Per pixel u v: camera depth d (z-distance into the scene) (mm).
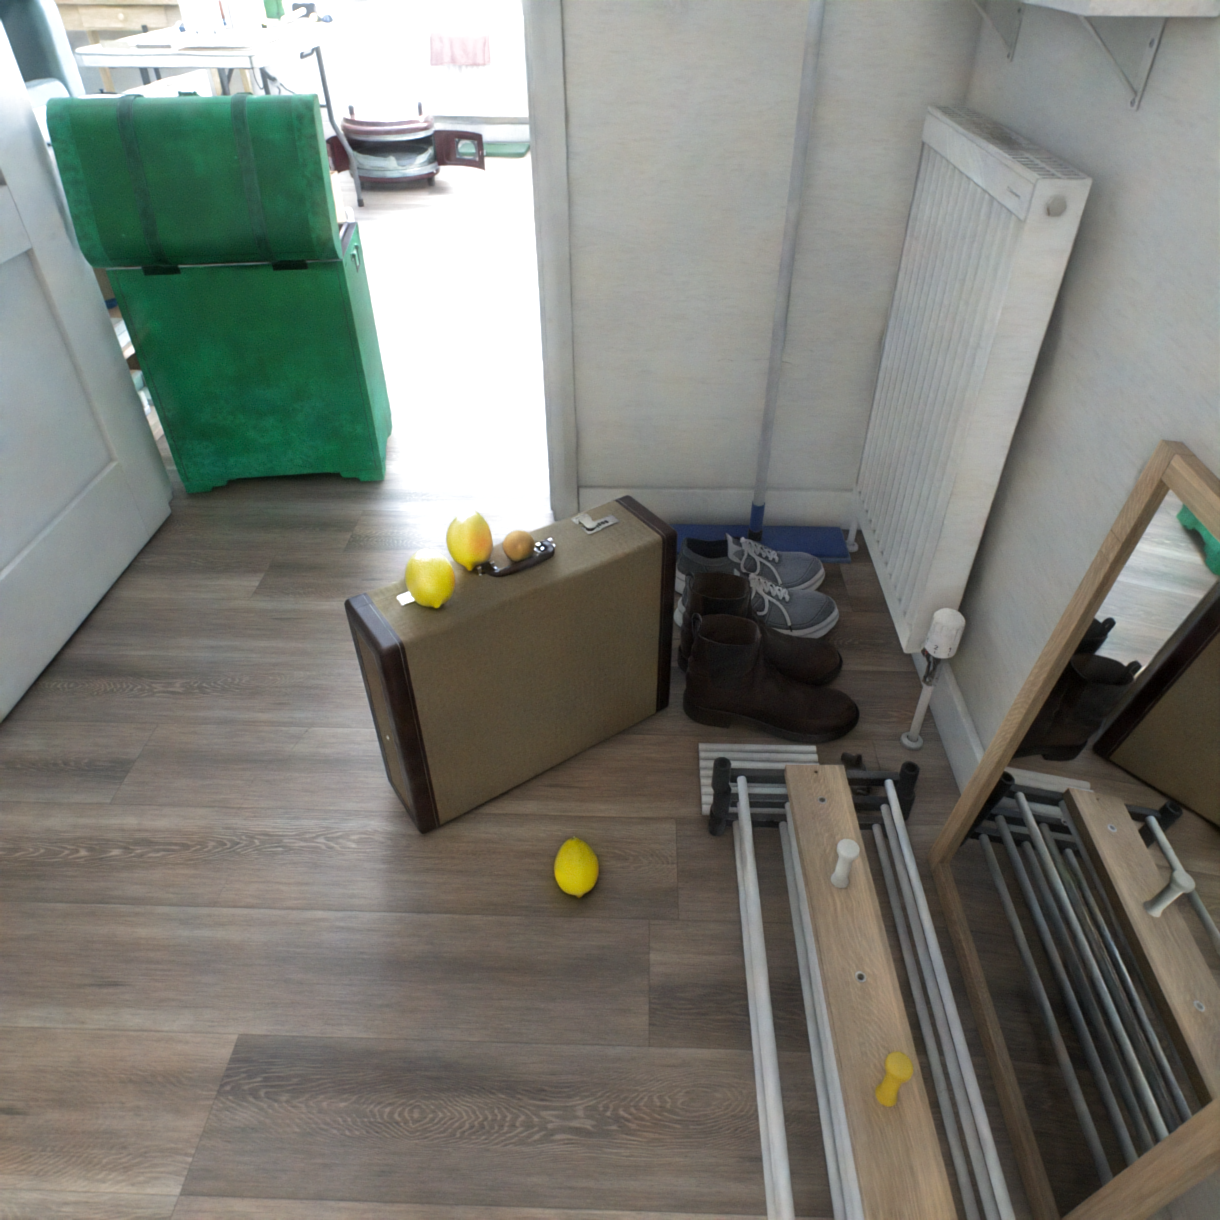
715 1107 977
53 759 1383
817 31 1275
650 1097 986
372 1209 900
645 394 1740
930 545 1257
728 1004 1071
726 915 1167
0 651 1431
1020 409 1099
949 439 1188
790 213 1432
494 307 3001
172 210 1611
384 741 1235
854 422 1764
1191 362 813
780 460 1823
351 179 4473
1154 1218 817
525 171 4624
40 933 1145
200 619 1660
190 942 1135
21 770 1365
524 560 1161
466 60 4791
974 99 1366
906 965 1081
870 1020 905
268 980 1095
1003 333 1039
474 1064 1014
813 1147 945
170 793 1329
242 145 1582
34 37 3101
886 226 1530
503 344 2740
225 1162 934
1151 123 885
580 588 1184
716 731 1432
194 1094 988
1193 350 810
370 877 1213
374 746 1406
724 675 1365
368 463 2040
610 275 1597
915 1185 787
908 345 1382
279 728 1437
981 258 1080
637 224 1540
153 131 1558
